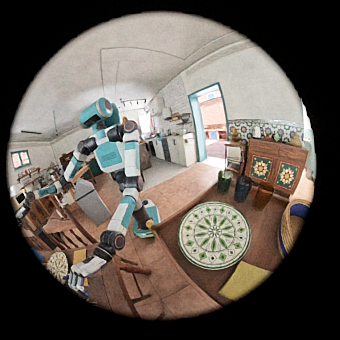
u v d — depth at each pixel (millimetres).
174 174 2294
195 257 132
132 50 627
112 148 494
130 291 217
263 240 78
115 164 539
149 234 780
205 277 79
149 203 1185
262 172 821
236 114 1154
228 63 608
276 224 79
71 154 3006
